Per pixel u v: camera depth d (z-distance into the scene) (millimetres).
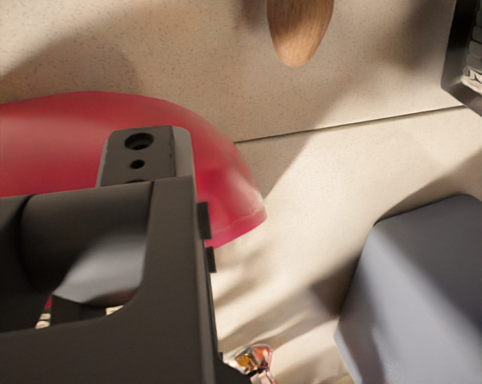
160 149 74
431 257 190
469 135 197
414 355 201
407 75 150
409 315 197
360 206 205
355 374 290
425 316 182
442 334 171
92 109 101
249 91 128
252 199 123
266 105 135
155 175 68
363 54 135
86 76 104
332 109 148
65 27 94
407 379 214
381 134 169
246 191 121
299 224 194
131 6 96
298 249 211
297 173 166
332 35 125
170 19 102
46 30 93
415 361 202
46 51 96
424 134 182
